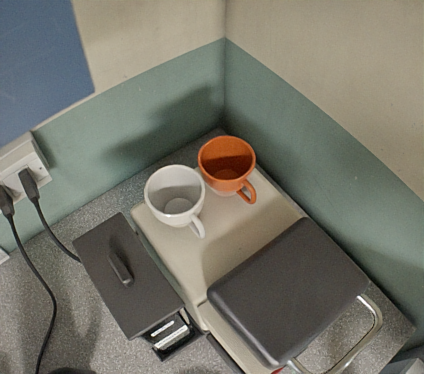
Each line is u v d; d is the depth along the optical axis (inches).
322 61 17.98
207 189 16.94
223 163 17.21
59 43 4.03
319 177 23.90
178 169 15.25
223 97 29.37
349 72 16.78
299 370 10.91
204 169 16.31
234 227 15.79
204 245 15.22
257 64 23.08
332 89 18.51
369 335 11.49
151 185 14.87
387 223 19.97
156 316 12.76
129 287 13.42
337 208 23.87
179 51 22.63
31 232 24.03
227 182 14.76
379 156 17.99
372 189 19.78
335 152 21.10
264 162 29.47
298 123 22.80
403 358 22.33
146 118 25.03
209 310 13.48
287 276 13.02
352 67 16.42
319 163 23.09
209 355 20.24
